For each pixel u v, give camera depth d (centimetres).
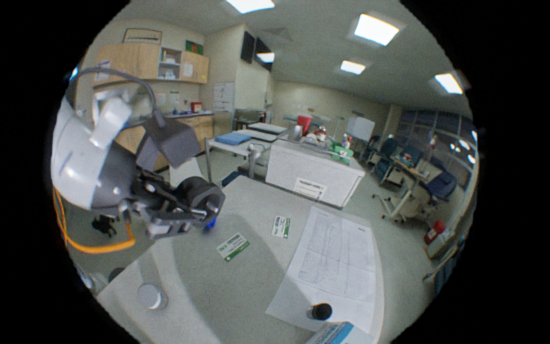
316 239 33.8
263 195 50.9
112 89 68.7
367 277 20.1
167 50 107.2
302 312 15.0
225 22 121.2
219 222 35.6
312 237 34.5
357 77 254.8
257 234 34.0
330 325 9.8
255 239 32.4
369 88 291.3
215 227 33.6
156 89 139.2
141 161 8.5
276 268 25.1
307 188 55.3
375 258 25.1
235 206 43.0
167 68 136.1
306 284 21.3
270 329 11.6
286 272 24.2
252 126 106.9
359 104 444.6
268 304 16.9
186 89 194.8
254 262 26.1
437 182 88.8
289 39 171.8
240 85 201.1
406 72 100.2
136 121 124.3
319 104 532.8
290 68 355.1
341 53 170.0
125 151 7.0
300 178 54.6
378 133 450.4
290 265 26.0
